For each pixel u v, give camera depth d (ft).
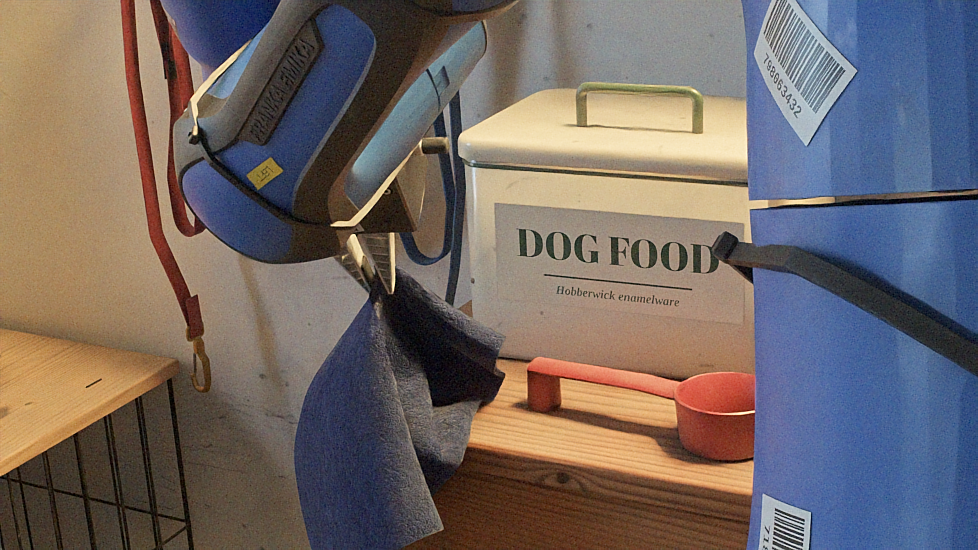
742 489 3.053
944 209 0.901
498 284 3.697
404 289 3.366
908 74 0.910
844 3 0.940
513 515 3.403
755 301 1.071
